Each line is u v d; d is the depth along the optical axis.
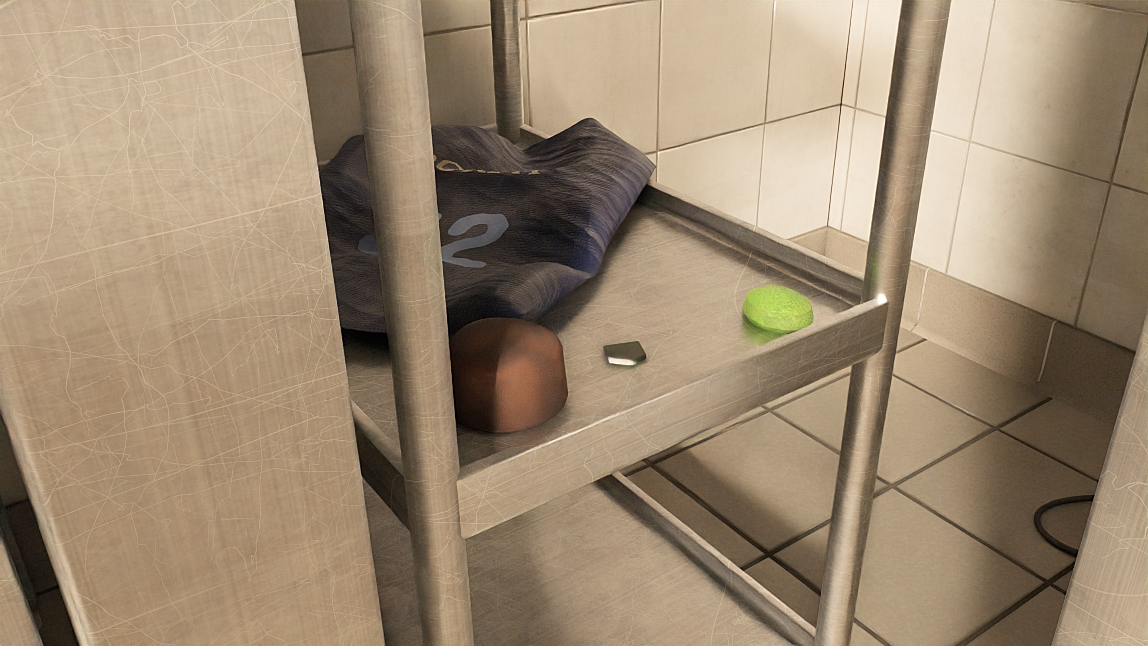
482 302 0.560
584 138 0.815
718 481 1.232
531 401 0.503
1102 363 1.324
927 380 1.428
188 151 0.285
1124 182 1.239
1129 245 1.257
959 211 1.446
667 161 1.400
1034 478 1.228
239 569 0.350
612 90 1.297
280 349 0.326
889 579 1.078
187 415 0.316
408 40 0.355
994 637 1.004
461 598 0.480
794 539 1.139
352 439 0.357
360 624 0.393
